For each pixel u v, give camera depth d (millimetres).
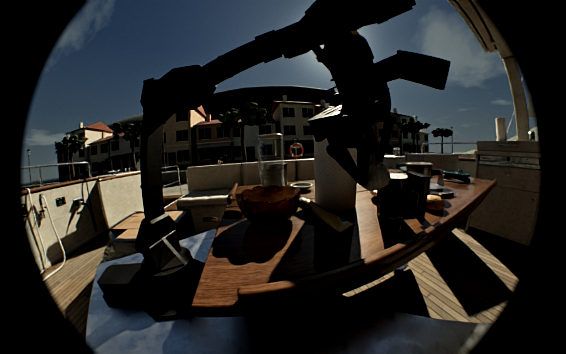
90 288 466
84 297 370
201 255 412
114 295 165
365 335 152
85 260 694
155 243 233
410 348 99
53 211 570
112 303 151
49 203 533
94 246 945
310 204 384
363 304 218
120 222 807
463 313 300
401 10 78
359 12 83
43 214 428
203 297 138
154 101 191
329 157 379
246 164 1993
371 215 345
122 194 1442
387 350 113
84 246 871
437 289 543
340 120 133
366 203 432
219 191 1856
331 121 130
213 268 194
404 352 98
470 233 888
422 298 536
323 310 223
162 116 237
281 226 335
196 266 318
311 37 133
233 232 310
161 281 210
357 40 115
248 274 187
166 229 268
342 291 158
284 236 291
